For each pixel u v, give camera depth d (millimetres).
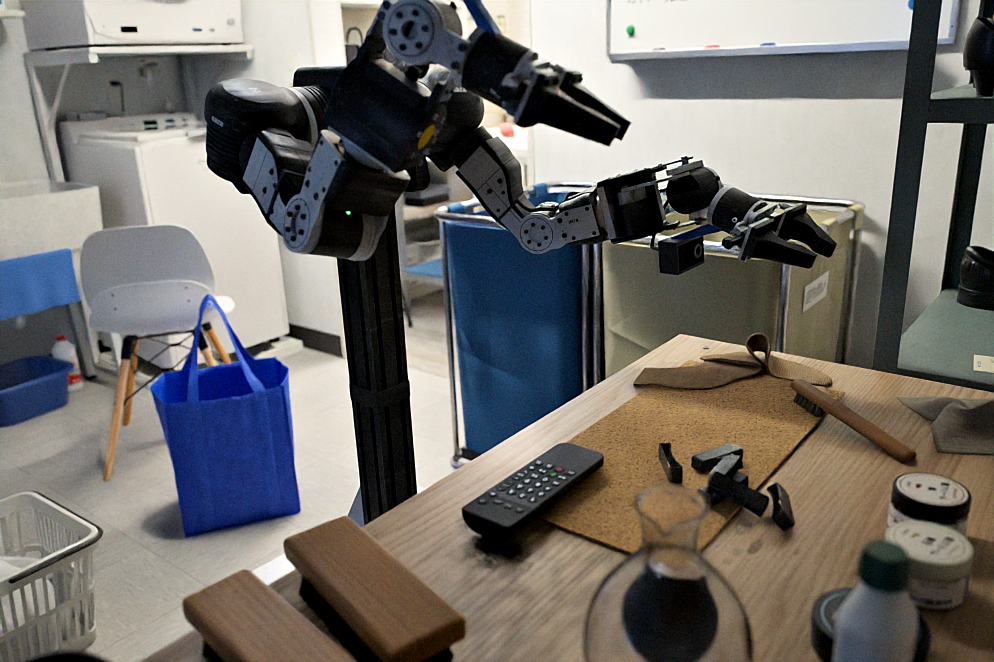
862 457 857
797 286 1780
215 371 2418
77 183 3361
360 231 802
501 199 1141
